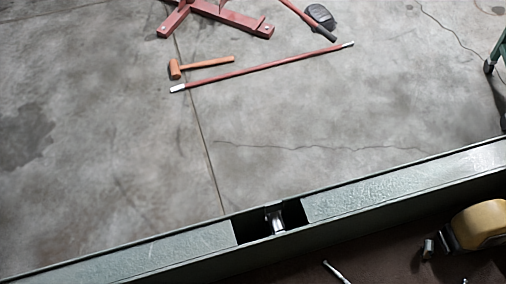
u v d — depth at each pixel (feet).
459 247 1.728
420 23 8.074
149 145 6.788
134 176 6.502
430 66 7.515
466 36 7.871
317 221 1.601
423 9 8.270
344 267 1.768
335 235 1.737
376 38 7.897
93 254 1.541
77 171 6.570
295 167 6.523
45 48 7.948
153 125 6.987
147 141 6.828
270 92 7.292
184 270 1.566
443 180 1.678
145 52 7.841
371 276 1.746
